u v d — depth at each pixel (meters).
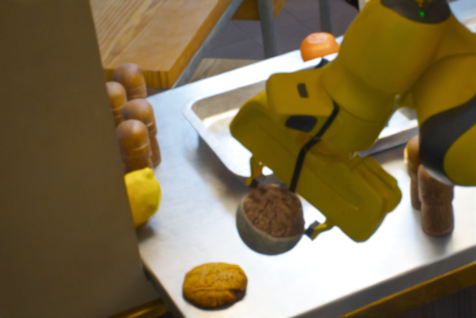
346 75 1.225
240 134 1.353
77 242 1.496
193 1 2.227
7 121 1.383
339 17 4.418
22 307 1.500
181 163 1.760
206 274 1.493
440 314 1.834
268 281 1.504
